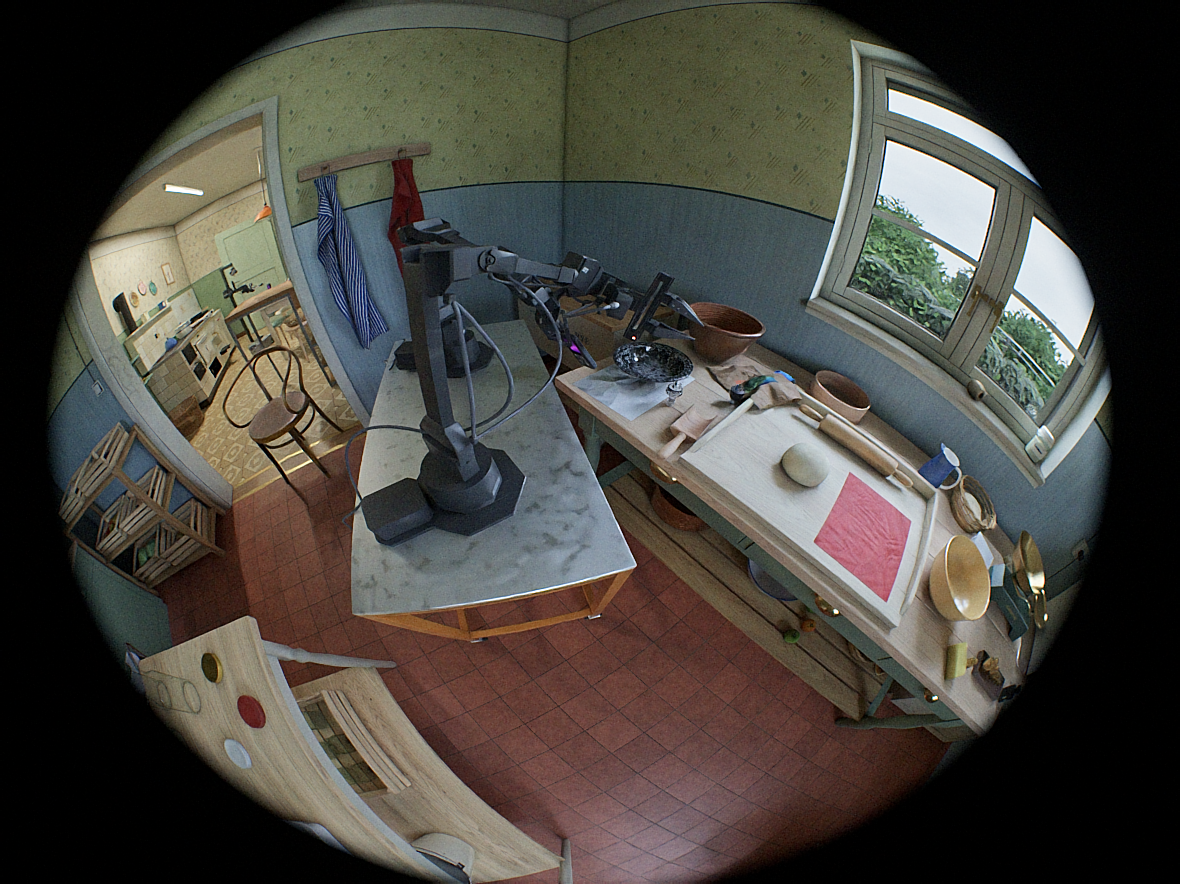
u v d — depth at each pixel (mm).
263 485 1373
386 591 398
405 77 501
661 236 1202
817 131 437
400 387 786
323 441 1687
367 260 1126
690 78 542
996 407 451
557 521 519
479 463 506
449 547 471
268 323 2124
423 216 1081
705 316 1023
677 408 803
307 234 844
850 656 682
